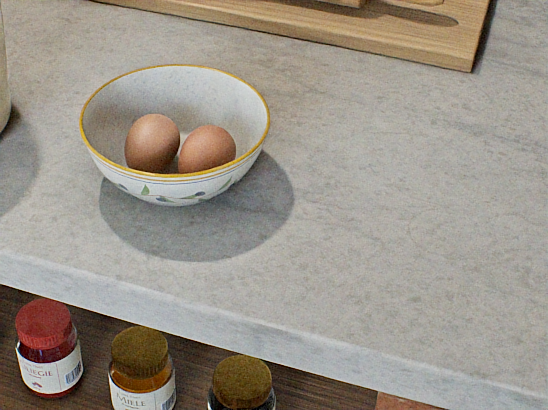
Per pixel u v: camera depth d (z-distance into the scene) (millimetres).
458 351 681
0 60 809
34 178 808
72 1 1031
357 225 777
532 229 780
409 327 697
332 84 926
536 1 1067
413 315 706
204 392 1148
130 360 1045
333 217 783
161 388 1064
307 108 895
